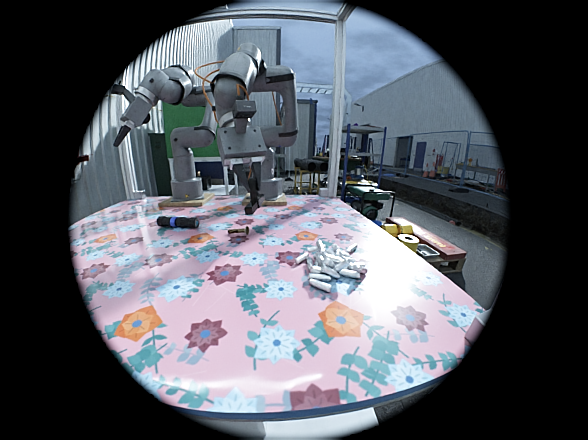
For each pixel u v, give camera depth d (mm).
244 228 485
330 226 555
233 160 429
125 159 782
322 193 922
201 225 546
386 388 157
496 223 3505
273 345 206
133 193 836
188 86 605
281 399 152
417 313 245
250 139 446
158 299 262
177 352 188
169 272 327
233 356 191
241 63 422
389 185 7802
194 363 179
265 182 757
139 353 179
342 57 735
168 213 647
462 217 4415
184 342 201
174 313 241
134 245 416
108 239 438
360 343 207
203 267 347
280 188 836
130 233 479
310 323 236
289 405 147
